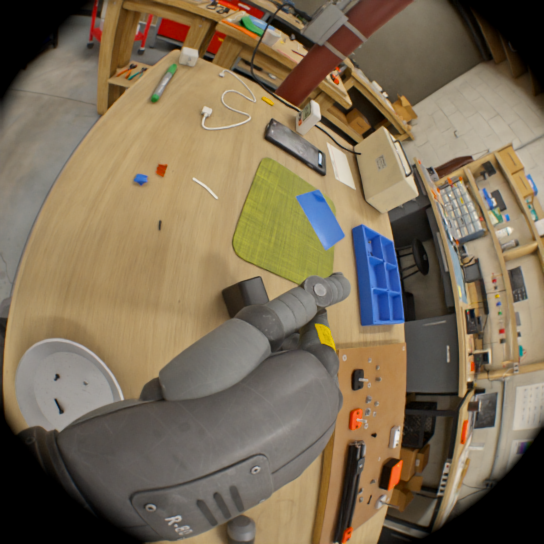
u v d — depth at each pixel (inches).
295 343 5.26
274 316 3.23
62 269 5.84
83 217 6.82
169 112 10.70
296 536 6.09
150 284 7.95
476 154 60.59
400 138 93.51
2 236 19.43
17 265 21.15
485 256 55.32
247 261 10.89
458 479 25.43
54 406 3.73
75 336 5.52
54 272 5.59
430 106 81.71
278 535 5.76
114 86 33.36
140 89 9.83
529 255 39.79
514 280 39.80
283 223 12.97
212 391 2.02
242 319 3.12
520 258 42.83
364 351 12.91
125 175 8.37
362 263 15.71
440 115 76.49
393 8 9.25
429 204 56.42
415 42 56.68
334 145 20.96
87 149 7.34
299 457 2.05
